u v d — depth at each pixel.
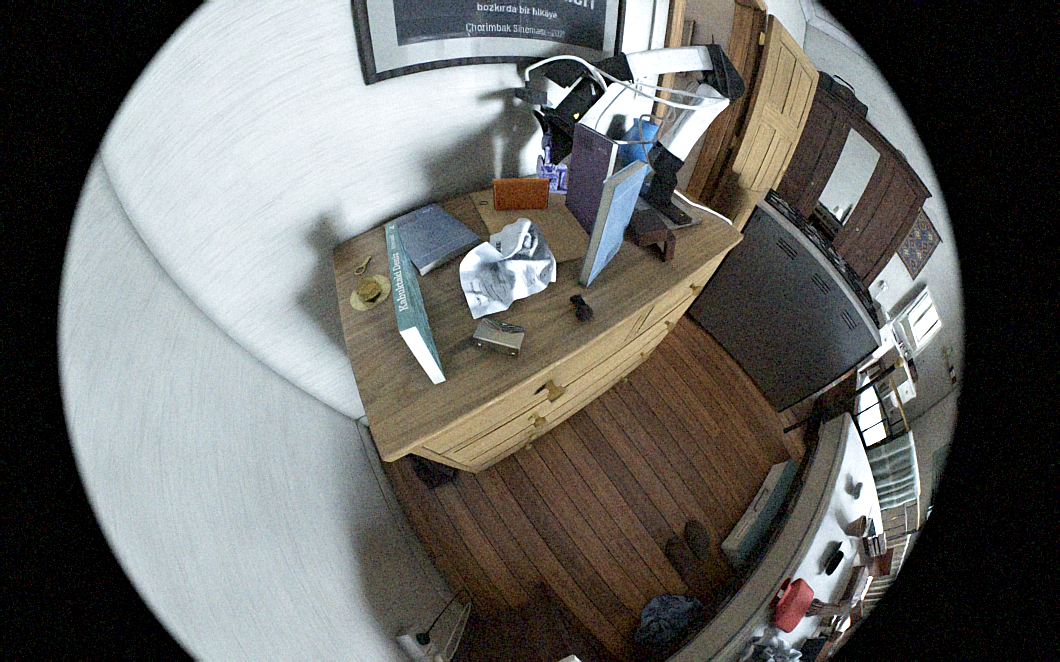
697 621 0.374
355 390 0.896
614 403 1.202
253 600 0.108
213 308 0.341
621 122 0.596
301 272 0.467
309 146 0.294
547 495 0.985
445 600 0.644
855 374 0.667
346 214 0.447
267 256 0.383
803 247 0.633
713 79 0.231
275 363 0.573
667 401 1.192
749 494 0.855
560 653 0.280
